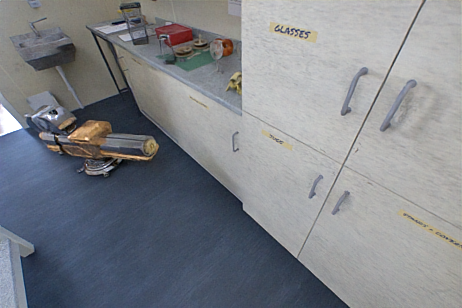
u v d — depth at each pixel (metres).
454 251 0.529
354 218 0.726
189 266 1.317
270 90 0.723
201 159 1.714
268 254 1.340
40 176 1.940
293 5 0.524
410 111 0.452
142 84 1.971
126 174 1.896
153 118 2.277
